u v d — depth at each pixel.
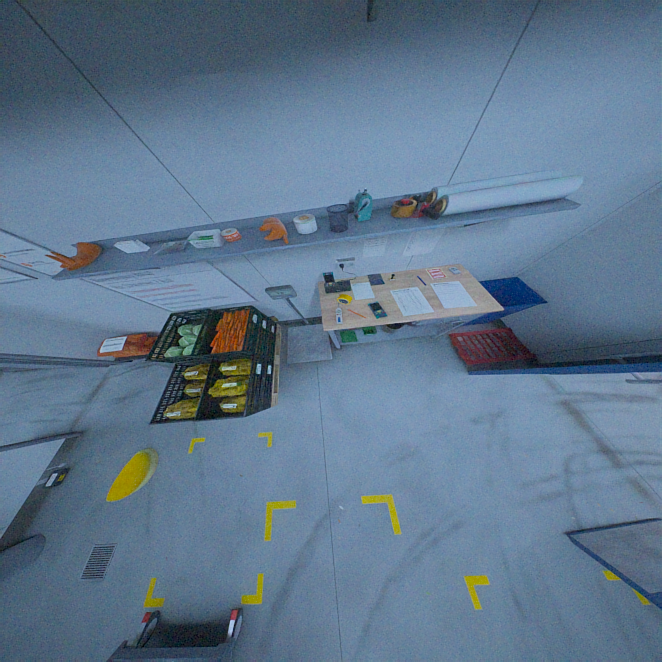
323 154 0.586
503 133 0.577
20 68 0.387
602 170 0.725
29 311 1.358
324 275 1.138
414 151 0.602
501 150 0.623
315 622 0.946
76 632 1.011
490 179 0.652
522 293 1.463
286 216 0.783
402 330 1.747
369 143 0.570
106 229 0.769
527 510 1.094
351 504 1.193
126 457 1.507
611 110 0.548
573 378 1.488
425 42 0.403
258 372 1.402
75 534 1.256
